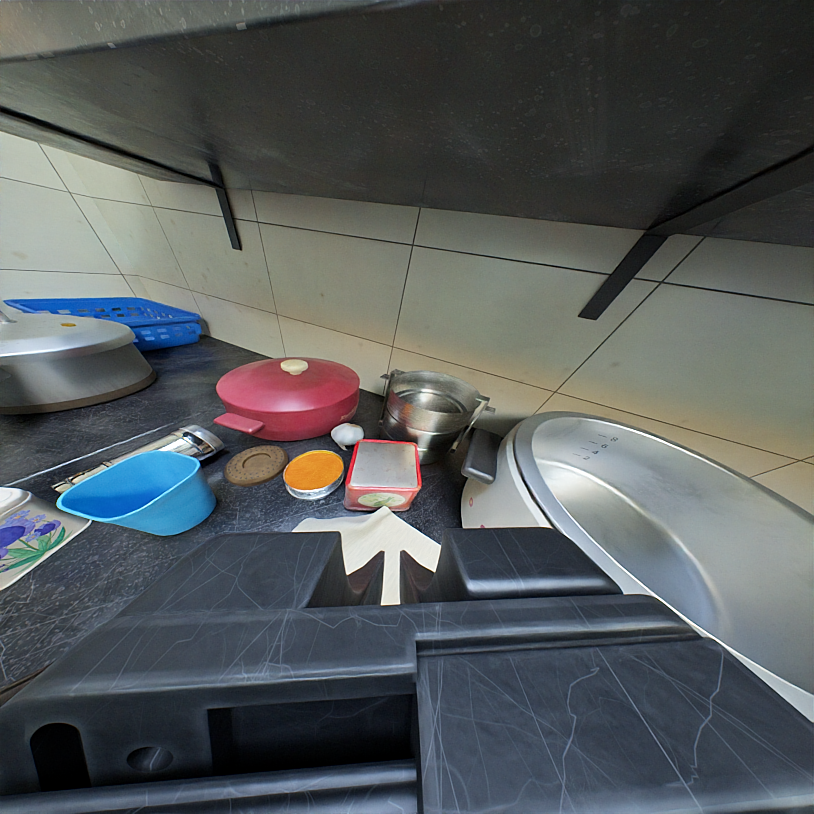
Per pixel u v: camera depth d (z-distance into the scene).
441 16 0.069
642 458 0.259
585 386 0.323
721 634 0.168
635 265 0.228
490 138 0.121
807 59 0.063
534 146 0.121
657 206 0.162
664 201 0.154
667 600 0.186
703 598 0.191
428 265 0.309
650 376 0.284
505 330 0.320
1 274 0.452
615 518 0.251
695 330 0.243
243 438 0.329
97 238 0.527
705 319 0.235
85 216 0.500
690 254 0.213
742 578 0.184
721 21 0.059
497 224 0.255
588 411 0.343
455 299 0.321
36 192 0.442
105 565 0.185
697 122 0.089
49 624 0.155
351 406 0.367
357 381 0.383
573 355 0.305
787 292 0.204
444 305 0.333
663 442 0.242
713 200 0.137
